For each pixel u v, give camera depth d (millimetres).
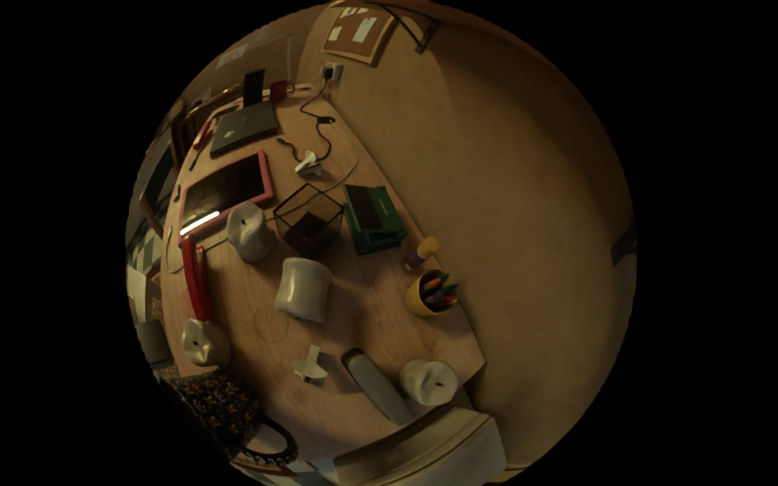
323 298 238
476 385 381
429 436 248
